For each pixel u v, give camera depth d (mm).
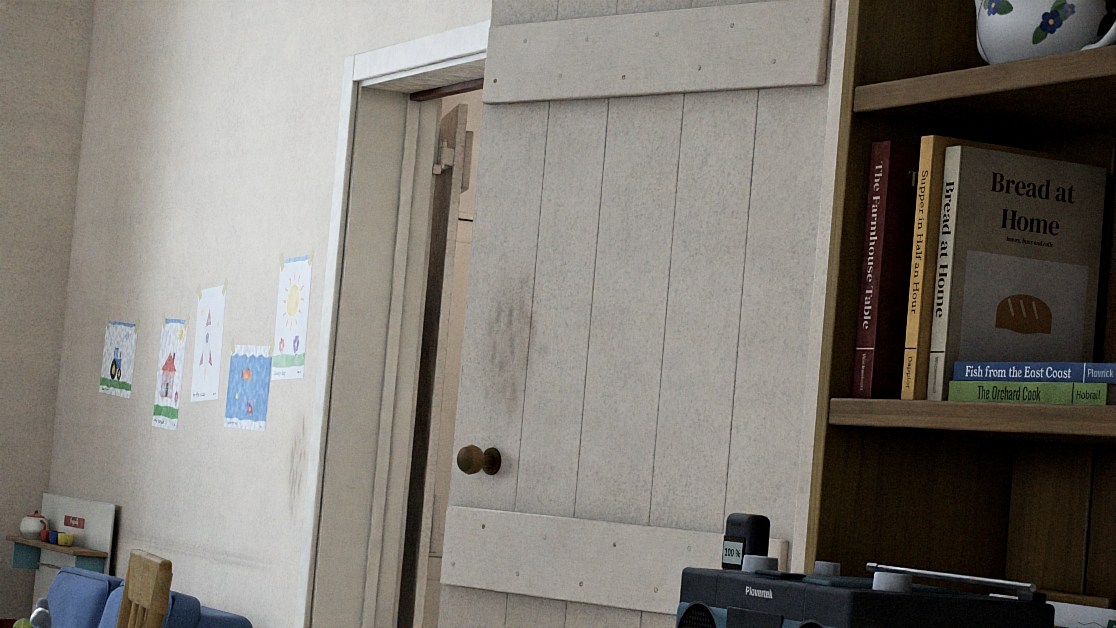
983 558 2666
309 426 6349
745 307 4369
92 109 8205
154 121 7645
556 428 4660
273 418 6566
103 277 7931
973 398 2444
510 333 4768
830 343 2592
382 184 6297
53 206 8235
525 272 4756
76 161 8269
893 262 2580
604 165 4639
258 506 6597
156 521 7275
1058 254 2548
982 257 2509
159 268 7471
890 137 2623
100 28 8216
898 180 2584
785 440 4279
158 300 7451
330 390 6245
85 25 8287
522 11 4830
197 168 7267
